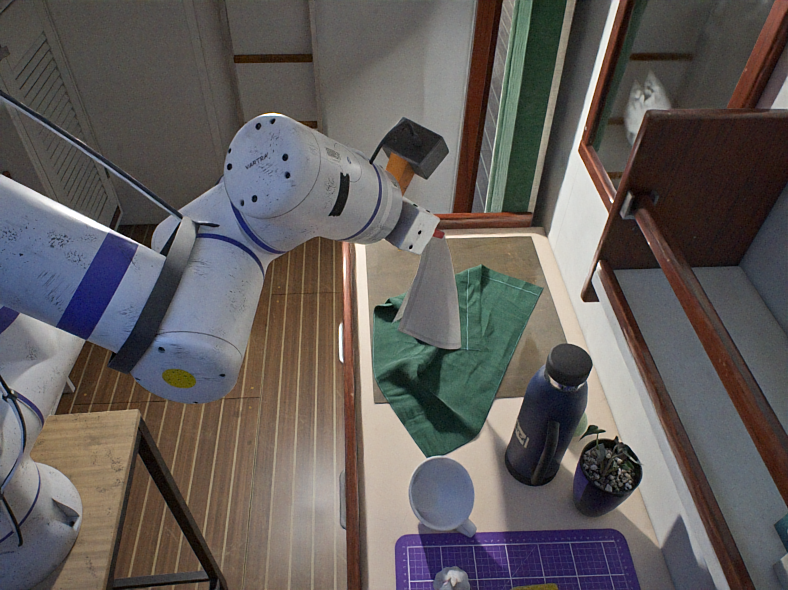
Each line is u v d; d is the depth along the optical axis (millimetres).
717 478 528
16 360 803
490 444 1051
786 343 636
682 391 591
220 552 1769
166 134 2450
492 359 1173
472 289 1296
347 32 2203
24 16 1911
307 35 2201
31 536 824
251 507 1865
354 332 1217
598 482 882
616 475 893
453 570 864
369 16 2167
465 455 1035
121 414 1046
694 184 625
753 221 669
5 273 474
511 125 1323
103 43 2169
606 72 1037
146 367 533
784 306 647
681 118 568
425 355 1140
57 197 2103
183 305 532
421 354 1145
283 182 541
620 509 974
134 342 507
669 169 609
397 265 1351
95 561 875
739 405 461
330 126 2477
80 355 2250
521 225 1452
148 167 2556
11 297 487
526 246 1406
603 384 1135
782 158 608
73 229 501
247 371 2219
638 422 997
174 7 2097
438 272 936
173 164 2554
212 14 2124
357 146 2554
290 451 2001
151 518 1833
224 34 2079
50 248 484
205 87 2312
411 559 909
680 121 569
